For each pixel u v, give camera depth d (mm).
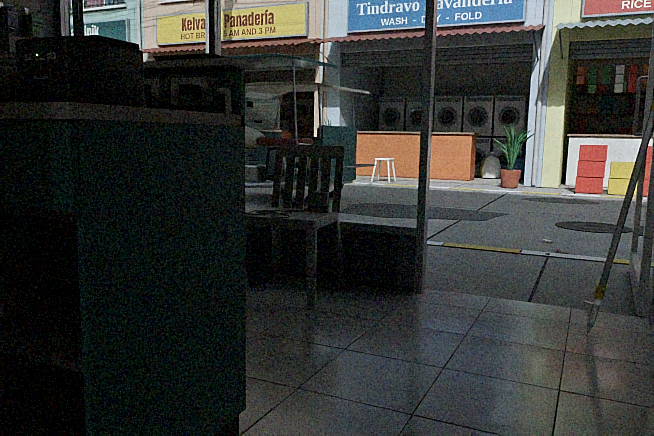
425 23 2927
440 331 2514
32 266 1686
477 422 1710
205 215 1360
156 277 1221
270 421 1693
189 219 1307
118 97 1102
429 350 2285
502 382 1996
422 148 3015
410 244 3109
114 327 1122
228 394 1512
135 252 1158
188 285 1322
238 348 1538
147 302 1202
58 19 4022
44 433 1416
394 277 3173
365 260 3236
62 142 1004
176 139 1245
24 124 1040
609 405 1839
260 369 2068
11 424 1456
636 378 2052
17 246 1668
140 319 1187
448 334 2477
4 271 1672
